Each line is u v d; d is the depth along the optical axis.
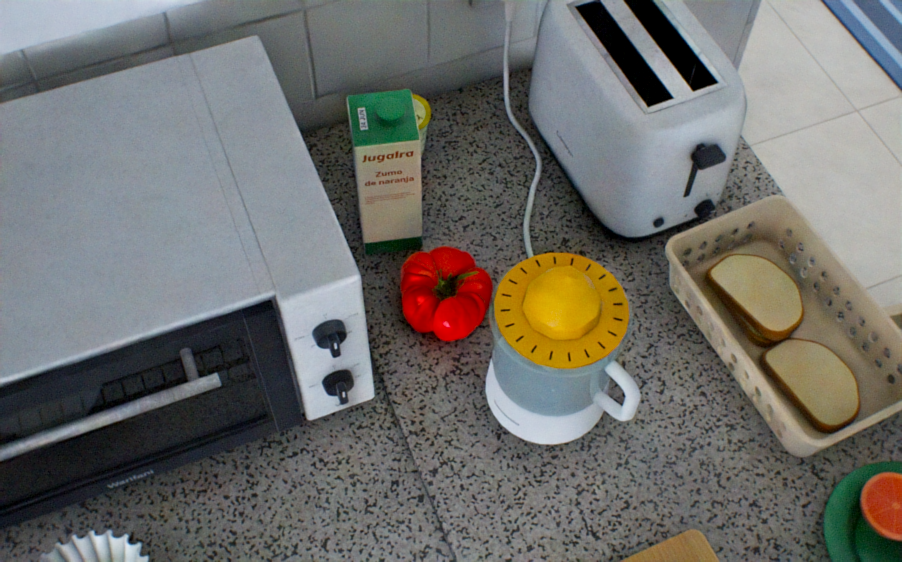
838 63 2.684
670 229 1.251
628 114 1.112
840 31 2.748
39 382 0.872
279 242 0.947
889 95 2.624
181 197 0.974
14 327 0.897
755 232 1.236
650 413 1.129
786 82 2.647
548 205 1.283
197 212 0.965
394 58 1.301
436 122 1.356
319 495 1.087
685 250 1.247
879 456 1.103
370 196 1.145
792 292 1.177
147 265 0.932
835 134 2.553
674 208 1.213
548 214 1.275
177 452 1.059
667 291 1.215
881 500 1.039
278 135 1.016
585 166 1.227
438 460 1.098
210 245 0.945
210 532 1.065
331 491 1.090
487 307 1.161
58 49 1.099
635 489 1.082
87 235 0.950
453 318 1.127
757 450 1.106
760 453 1.104
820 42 2.725
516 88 1.389
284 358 0.985
